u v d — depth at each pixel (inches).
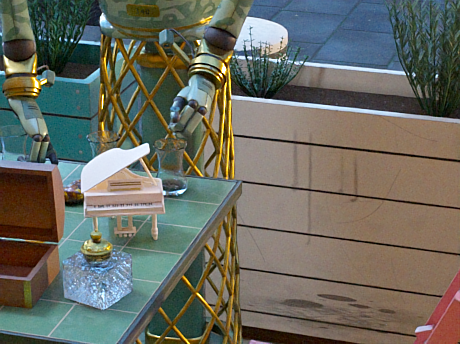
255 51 135.59
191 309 111.39
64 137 125.88
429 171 115.89
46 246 79.37
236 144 120.62
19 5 88.14
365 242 120.31
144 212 82.29
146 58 103.17
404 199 117.60
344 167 118.21
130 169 94.41
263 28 140.85
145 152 82.35
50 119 125.61
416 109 122.60
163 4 94.01
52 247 79.17
